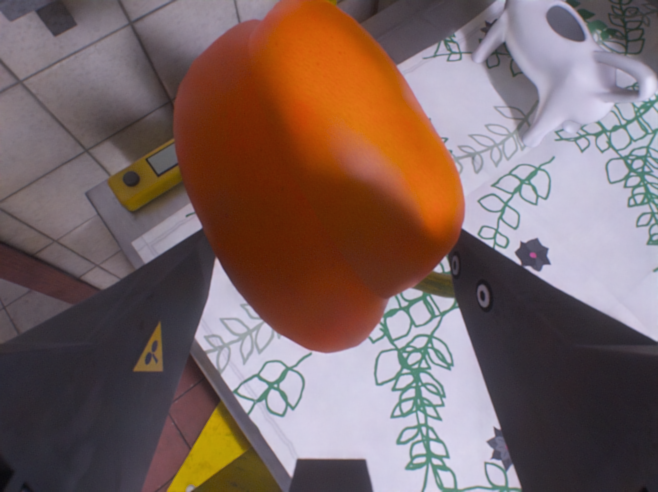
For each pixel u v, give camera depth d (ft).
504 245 1.148
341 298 0.337
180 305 0.344
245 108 0.304
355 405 1.008
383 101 0.302
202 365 1.038
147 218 1.167
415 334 1.065
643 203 1.194
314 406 1.006
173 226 1.157
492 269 0.323
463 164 1.230
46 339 0.247
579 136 1.252
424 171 0.311
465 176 1.216
